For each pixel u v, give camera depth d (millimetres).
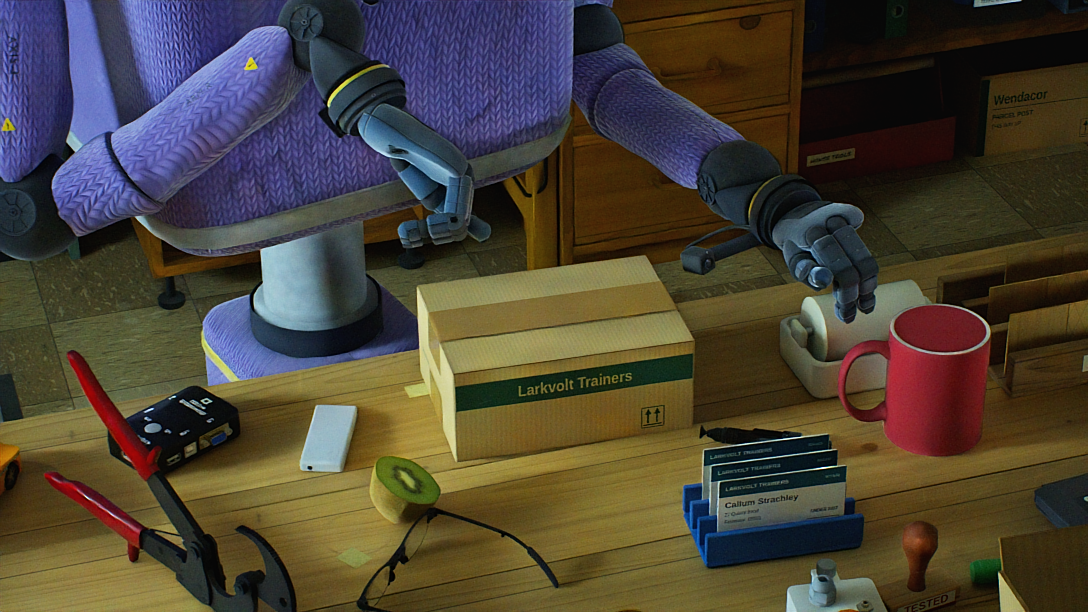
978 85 4381
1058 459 2044
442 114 2224
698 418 2104
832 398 2127
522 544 1928
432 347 2086
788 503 1924
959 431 2039
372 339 2457
